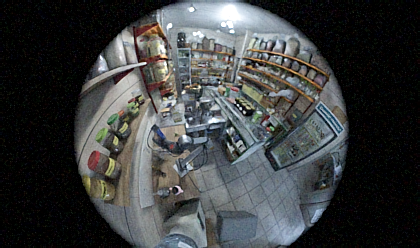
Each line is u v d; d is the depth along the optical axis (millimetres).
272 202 1107
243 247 498
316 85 478
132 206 245
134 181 383
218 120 1438
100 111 185
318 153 778
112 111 288
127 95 444
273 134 2029
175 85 2692
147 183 513
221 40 1877
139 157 549
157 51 534
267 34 835
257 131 821
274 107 1710
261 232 683
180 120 1136
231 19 688
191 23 961
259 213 988
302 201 887
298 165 1283
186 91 1196
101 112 194
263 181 1448
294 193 1138
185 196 574
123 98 395
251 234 524
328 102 437
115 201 119
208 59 2310
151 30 319
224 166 1659
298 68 657
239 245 547
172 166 739
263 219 883
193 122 1261
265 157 1862
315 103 728
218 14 548
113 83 251
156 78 800
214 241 356
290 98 1146
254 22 572
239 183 1431
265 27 600
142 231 167
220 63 2760
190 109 1273
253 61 1687
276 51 847
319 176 1245
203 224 570
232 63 2763
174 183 635
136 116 445
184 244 159
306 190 1090
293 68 741
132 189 327
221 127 1607
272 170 1620
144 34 337
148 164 643
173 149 395
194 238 263
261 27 668
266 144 1997
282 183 1376
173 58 2015
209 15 604
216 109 1462
